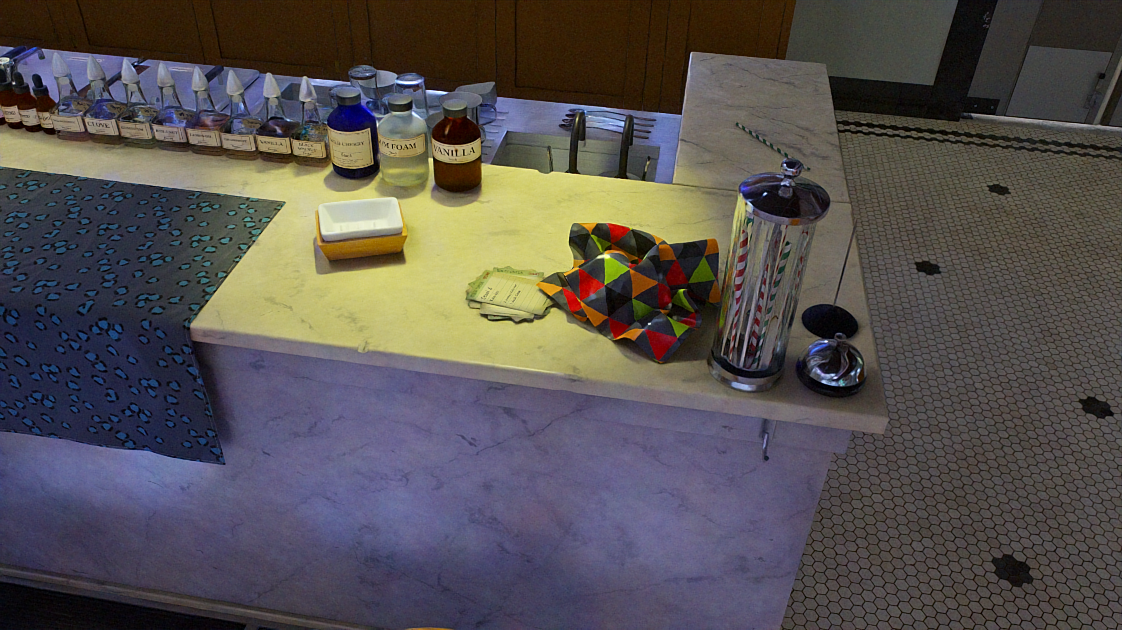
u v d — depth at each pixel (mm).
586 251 1226
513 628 1509
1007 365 2635
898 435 2390
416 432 1265
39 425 1324
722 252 1333
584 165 1986
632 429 1193
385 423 1265
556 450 1240
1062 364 2646
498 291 1228
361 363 1149
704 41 3400
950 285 2952
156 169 1480
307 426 1296
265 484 1391
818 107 1751
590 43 3478
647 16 3372
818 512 2173
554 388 1118
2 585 1649
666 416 1153
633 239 1265
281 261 1280
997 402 2505
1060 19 3692
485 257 1304
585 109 2065
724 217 1412
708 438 1179
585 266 1181
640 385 1095
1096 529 2156
